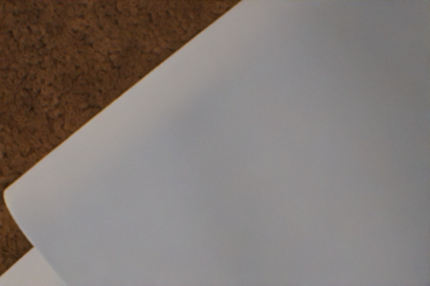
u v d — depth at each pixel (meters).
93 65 0.386
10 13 0.387
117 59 0.386
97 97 0.386
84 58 0.386
